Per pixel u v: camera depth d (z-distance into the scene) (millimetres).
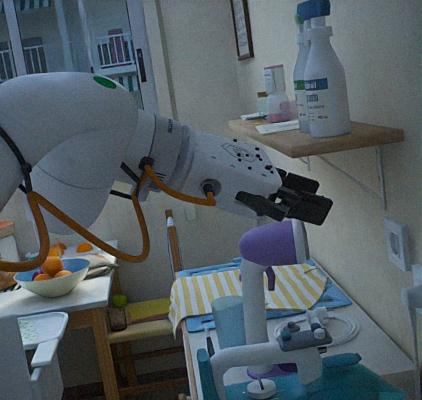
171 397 3072
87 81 536
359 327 1372
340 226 1608
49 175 555
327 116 1122
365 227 1403
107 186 579
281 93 1587
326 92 1114
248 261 1195
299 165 1971
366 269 1445
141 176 643
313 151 1092
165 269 3129
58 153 545
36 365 1760
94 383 3180
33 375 1721
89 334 3148
